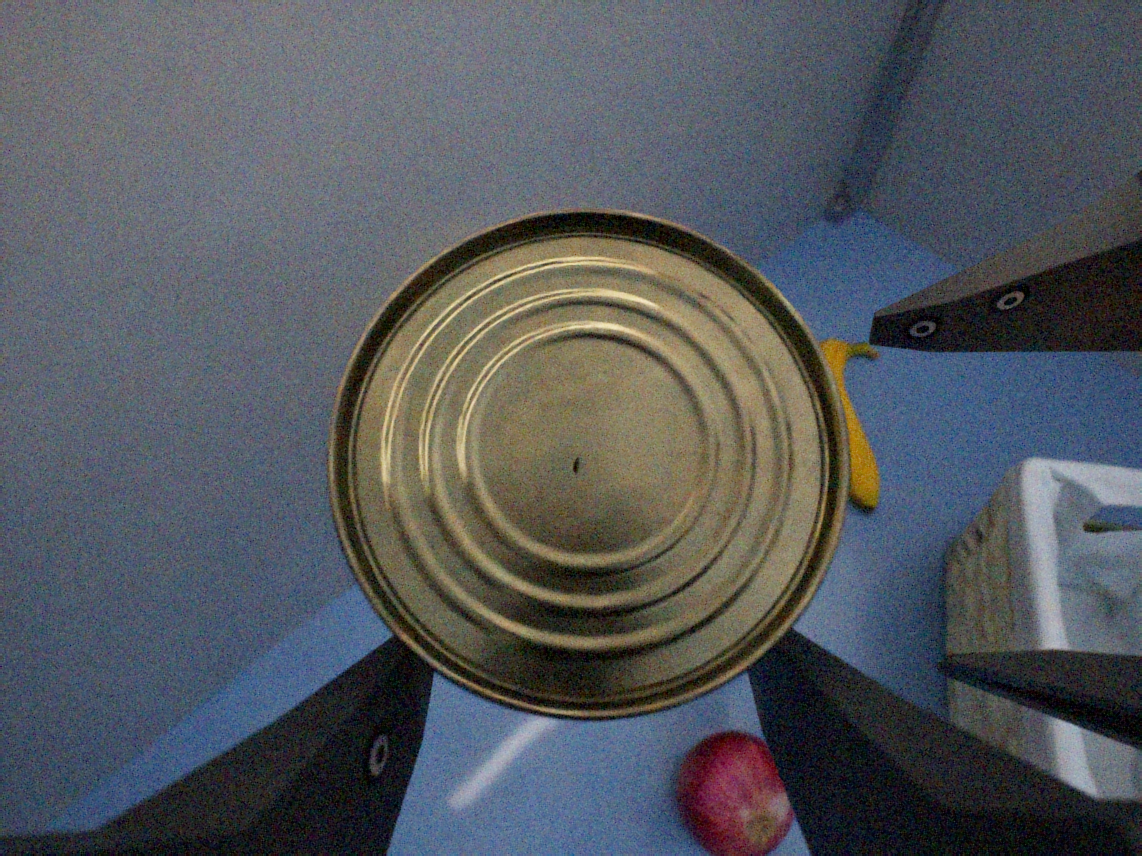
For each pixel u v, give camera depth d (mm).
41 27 174
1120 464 533
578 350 100
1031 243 135
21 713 338
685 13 349
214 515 347
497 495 94
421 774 432
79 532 292
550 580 91
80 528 291
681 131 417
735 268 102
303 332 310
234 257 260
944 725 78
